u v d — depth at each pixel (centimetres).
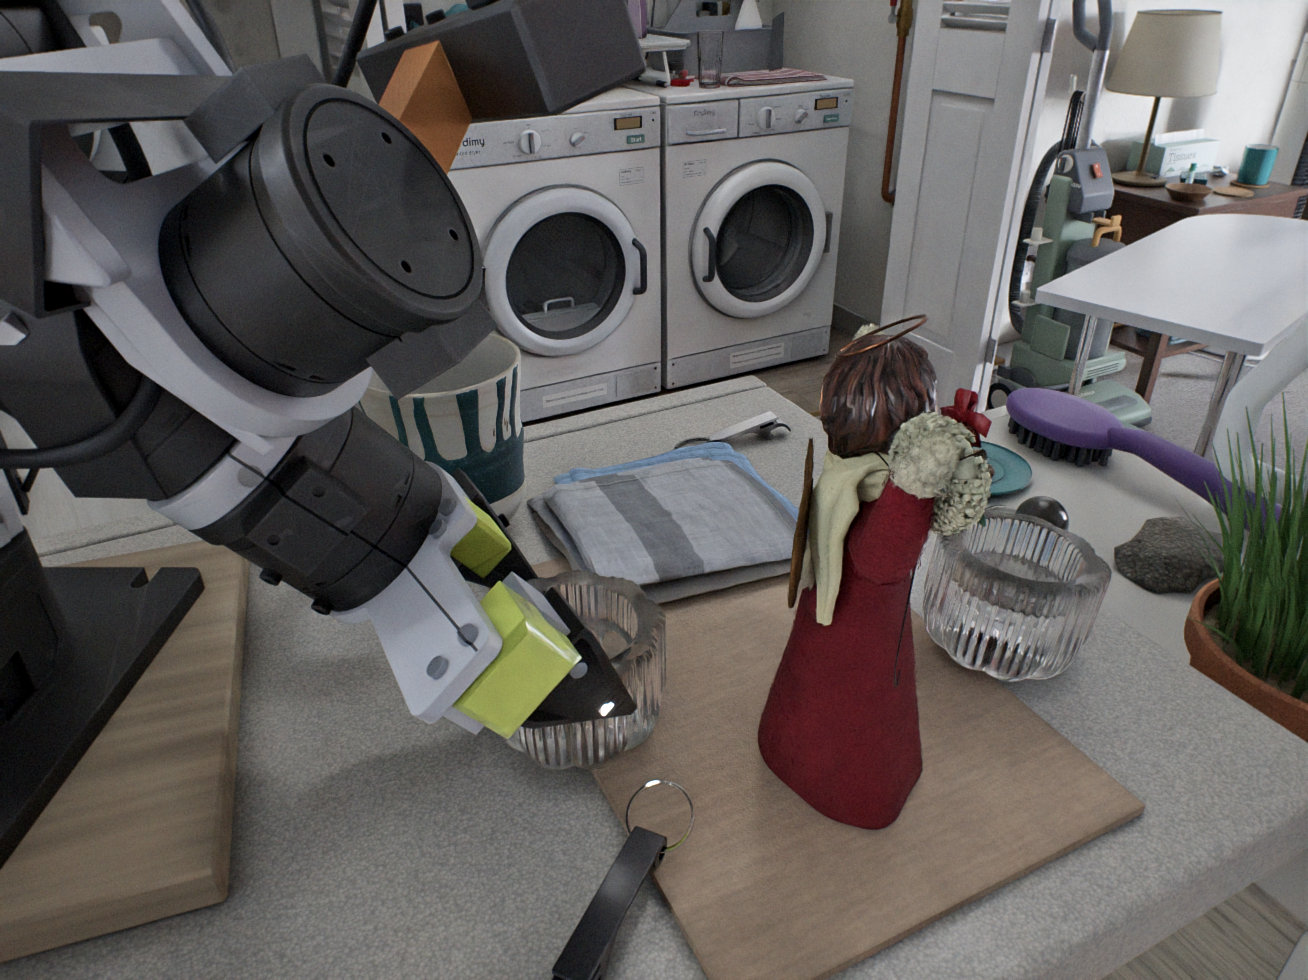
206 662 37.9
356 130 20.1
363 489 25.8
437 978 27.9
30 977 28.1
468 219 22.7
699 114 243.7
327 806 33.5
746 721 36.4
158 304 19.5
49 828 30.8
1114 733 36.1
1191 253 171.3
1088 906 29.7
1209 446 202.0
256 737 36.5
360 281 18.5
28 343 20.1
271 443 22.3
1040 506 62.9
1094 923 29.2
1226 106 290.1
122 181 21.6
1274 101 299.5
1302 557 44.3
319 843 32.2
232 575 43.1
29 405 21.2
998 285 236.4
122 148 21.7
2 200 17.6
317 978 28.0
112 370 21.4
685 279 265.1
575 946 27.2
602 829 32.5
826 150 267.3
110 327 20.1
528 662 23.3
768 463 55.2
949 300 247.8
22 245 17.9
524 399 259.0
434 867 31.3
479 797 33.8
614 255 250.8
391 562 26.6
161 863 29.6
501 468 44.4
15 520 33.8
